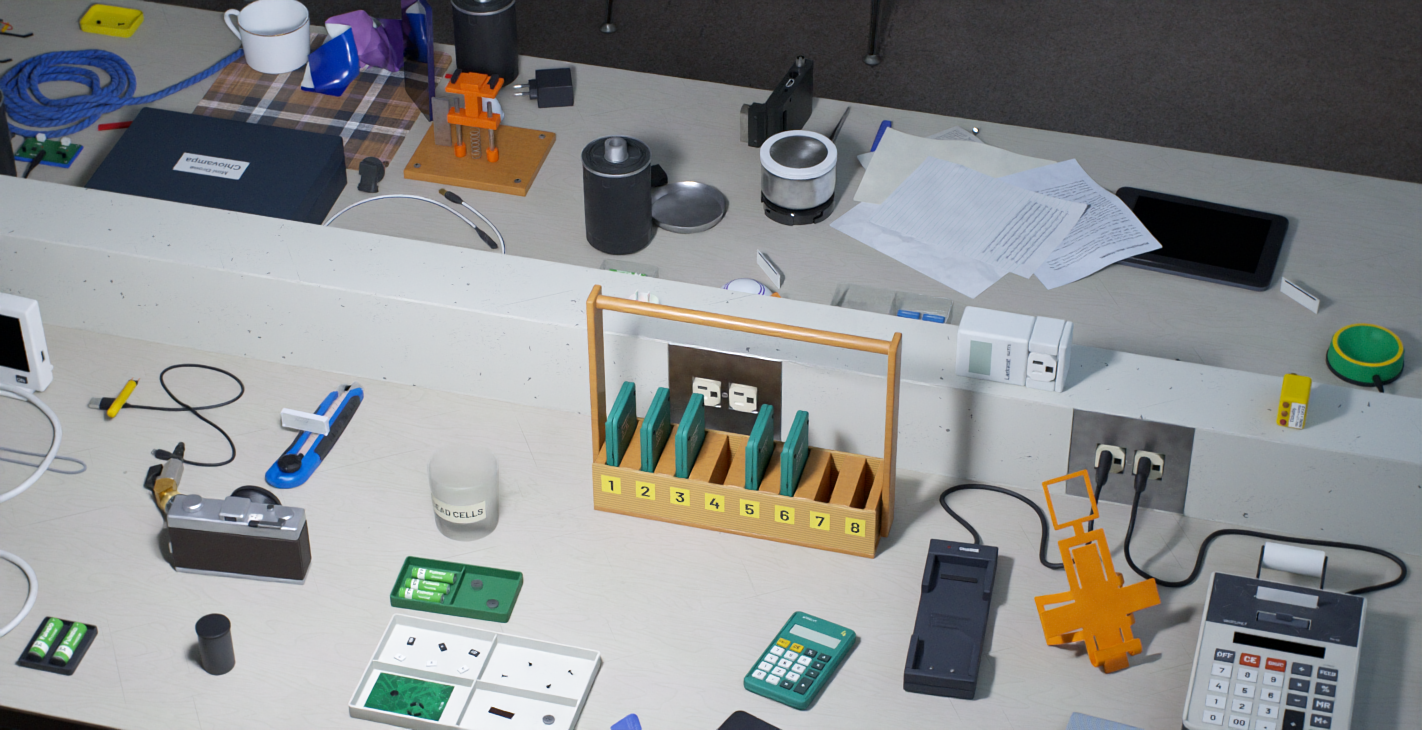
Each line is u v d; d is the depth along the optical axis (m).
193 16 3.664
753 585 2.853
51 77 3.546
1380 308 3.187
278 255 3.076
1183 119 4.807
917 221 3.313
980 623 2.788
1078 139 3.441
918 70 4.926
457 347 3.042
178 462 2.971
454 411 3.062
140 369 3.119
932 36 5.007
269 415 3.059
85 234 3.108
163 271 3.084
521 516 2.933
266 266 3.062
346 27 3.528
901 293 3.213
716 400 2.991
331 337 3.081
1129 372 2.915
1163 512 2.931
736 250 3.277
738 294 3.019
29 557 2.891
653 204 3.340
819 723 2.708
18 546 2.904
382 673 2.758
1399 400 2.879
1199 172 3.387
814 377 2.939
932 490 2.960
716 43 4.995
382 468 2.992
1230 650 2.719
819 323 2.980
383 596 2.844
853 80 4.904
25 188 3.174
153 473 2.961
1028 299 3.203
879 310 3.190
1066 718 2.711
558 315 2.994
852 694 2.737
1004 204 3.335
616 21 5.051
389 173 3.397
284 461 2.963
